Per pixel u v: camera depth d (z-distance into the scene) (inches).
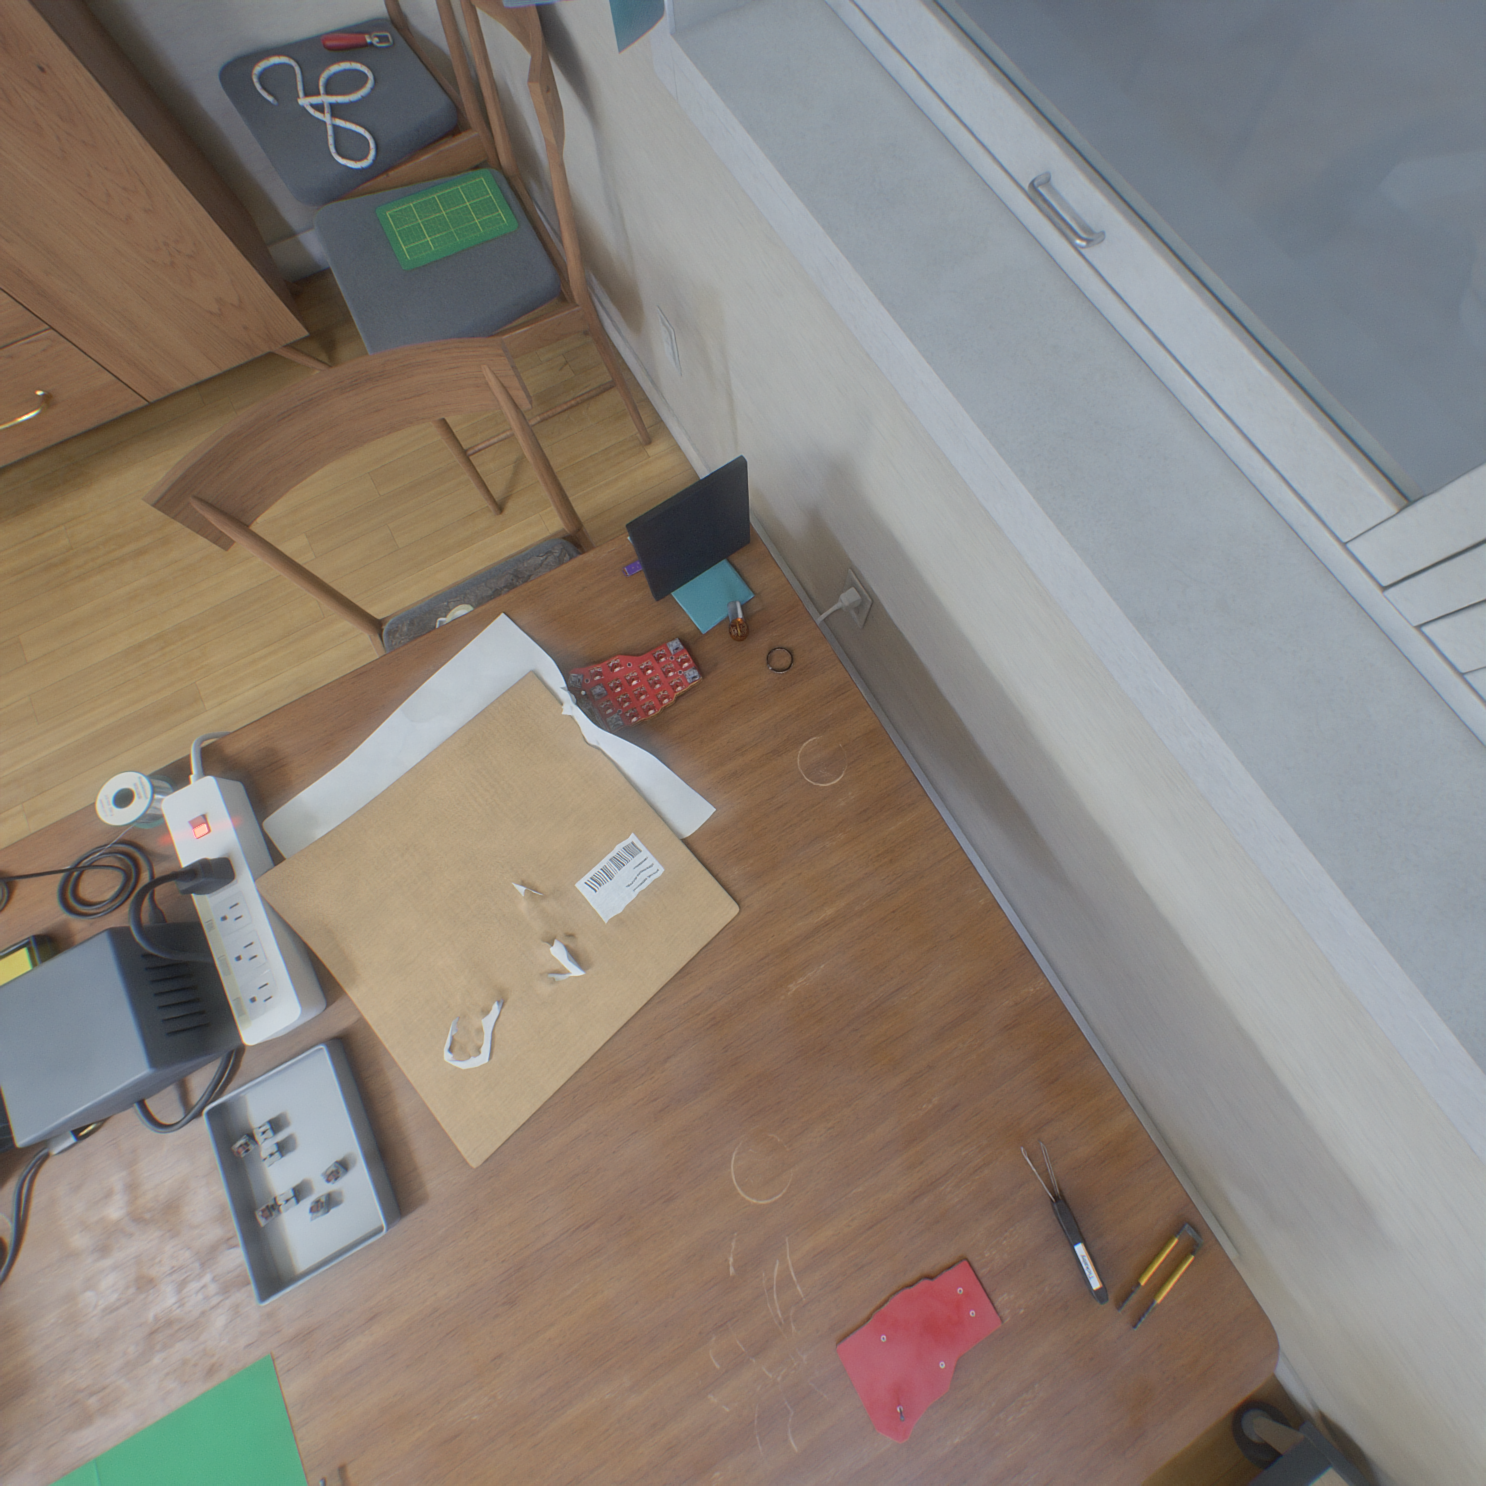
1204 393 20.76
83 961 19.85
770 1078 22.37
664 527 22.44
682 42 25.84
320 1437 19.77
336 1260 20.20
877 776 25.09
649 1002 22.96
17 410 51.61
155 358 53.47
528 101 50.12
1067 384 21.75
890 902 23.89
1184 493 20.70
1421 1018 17.32
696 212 33.04
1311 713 18.85
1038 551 21.75
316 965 23.21
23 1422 19.82
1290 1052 24.04
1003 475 21.36
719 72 25.42
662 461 62.72
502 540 60.44
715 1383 20.16
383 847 24.11
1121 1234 21.24
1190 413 21.46
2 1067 19.09
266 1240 20.93
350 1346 20.35
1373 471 17.96
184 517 28.63
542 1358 20.30
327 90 50.38
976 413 21.43
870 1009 22.95
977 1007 22.99
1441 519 16.84
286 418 29.32
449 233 46.67
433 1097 22.01
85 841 24.28
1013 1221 21.32
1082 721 25.19
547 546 40.42
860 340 24.90
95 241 45.62
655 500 61.62
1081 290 22.74
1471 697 18.27
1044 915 39.91
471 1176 21.56
